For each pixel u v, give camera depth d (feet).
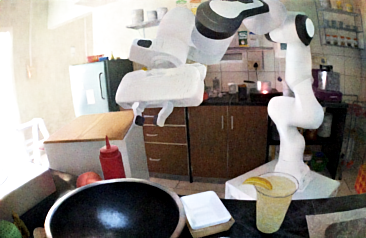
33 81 9.310
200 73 1.376
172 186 7.021
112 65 7.235
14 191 1.363
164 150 7.079
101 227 1.350
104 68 6.820
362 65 5.553
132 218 1.443
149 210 1.433
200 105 6.232
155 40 1.488
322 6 5.445
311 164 6.577
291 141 2.518
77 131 4.848
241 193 2.847
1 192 1.279
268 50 6.936
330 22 5.826
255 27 1.869
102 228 1.349
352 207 1.247
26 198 1.483
